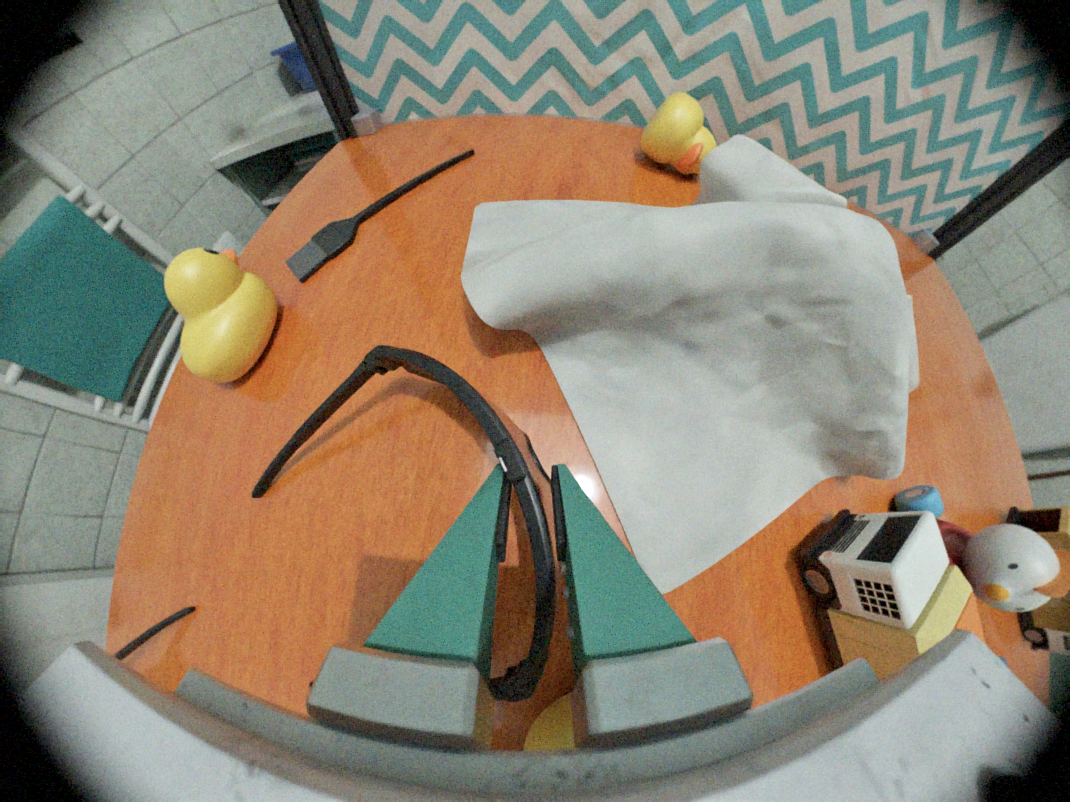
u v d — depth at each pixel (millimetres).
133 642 61
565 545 64
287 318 158
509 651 100
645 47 178
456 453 130
